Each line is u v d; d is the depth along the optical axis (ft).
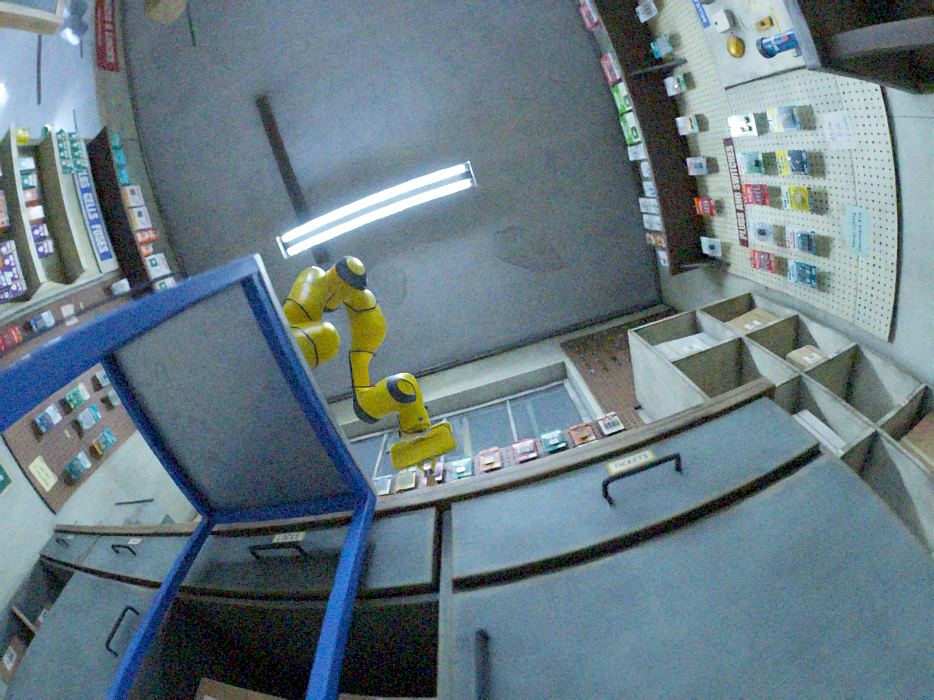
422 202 6.450
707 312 4.562
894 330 1.979
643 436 1.841
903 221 1.534
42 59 3.450
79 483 3.397
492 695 0.900
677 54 3.631
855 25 0.679
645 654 0.867
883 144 1.400
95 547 2.138
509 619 1.187
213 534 2.136
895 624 0.382
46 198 3.196
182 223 6.888
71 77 4.317
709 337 4.162
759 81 2.546
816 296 3.096
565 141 6.618
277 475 1.909
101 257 4.695
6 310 2.500
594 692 0.807
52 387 1.079
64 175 3.589
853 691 0.317
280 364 1.539
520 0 5.244
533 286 7.881
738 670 0.652
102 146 4.193
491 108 6.332
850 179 1.994
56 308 3.597
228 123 6.051
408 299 7.931
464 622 1.225
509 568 1.425
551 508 1.663
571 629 1.067
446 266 7.665
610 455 1.843
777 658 0.607
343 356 8.431
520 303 8.030
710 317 4.226
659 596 1.051
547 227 7.366
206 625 1.744
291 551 1.834
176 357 1.592
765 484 1.340
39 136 4.820
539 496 1.762
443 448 3.311
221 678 1.558
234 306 1.499
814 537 0.900
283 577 1.646
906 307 1.761
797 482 1.157
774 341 3.622
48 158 2.898
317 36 5.419
